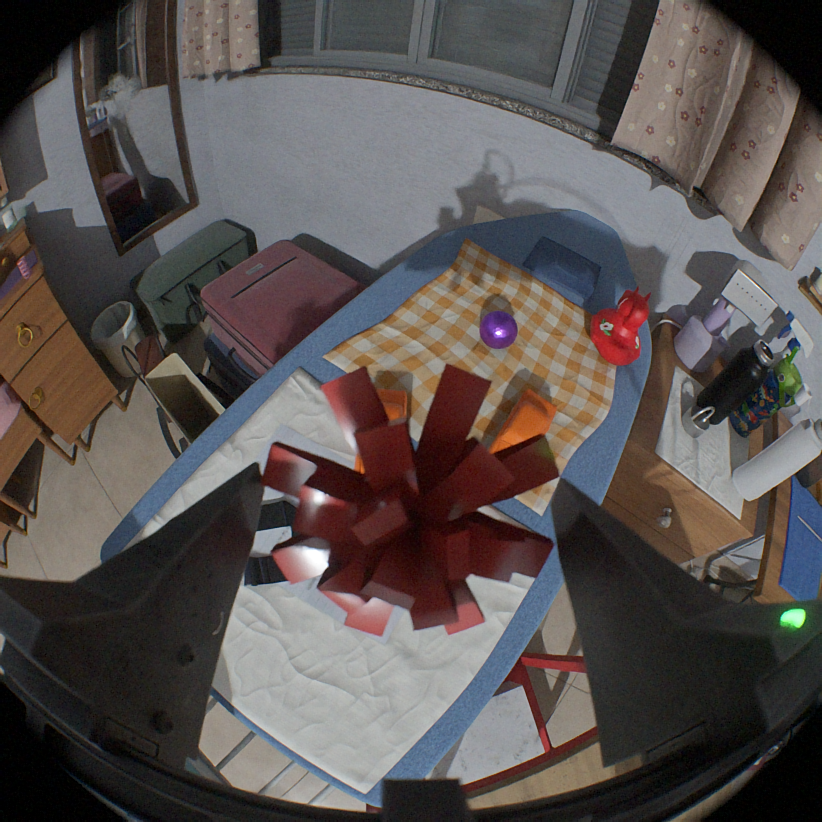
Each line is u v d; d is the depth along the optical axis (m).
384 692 0.246
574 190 0.704
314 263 1.083
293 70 0.775
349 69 0.716
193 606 0.063
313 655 0.257
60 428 0.938
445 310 0.459
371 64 0.712
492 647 0.272
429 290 0.474
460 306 0.464
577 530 0.088
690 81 0.316
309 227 1.315
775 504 0.471
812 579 0.380
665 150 0.454
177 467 0.325
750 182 0.340
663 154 0.462
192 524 0.069
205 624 0.067
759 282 0.438
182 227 1.423
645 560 0.067
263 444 0.347
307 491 0.085
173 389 1.066
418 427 0.373
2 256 0.569
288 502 0.318
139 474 1.143
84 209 0.914
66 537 0.955
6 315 0.570
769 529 0.454
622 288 0.538
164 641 0.052
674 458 0.547
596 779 0.205
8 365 0.640
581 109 0.585
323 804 0.651
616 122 0.585
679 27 0.240
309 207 1.235
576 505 0.090
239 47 0.668
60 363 0.845
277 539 0.303
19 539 0.876
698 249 0.604
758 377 0.460
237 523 0.083
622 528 0.079
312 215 1.258
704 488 0.521
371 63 0.709
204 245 1.372
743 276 0.445
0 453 0.704
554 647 0.997
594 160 0.623
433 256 0.516
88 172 0.825
